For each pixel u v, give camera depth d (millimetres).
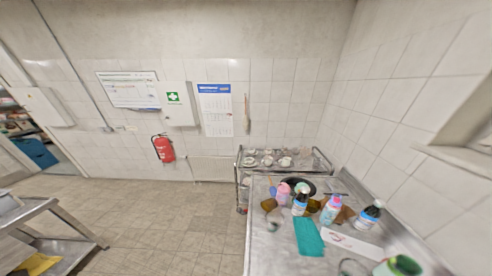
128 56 1349
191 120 1533
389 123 770
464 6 504
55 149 3393
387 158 773
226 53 1294
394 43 759
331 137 1353
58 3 1162
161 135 1718
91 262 1245
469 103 500
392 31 773
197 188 2132
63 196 1975
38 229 1527
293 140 1769
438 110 564
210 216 1682
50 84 1538
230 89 1465
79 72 1453
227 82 1432
